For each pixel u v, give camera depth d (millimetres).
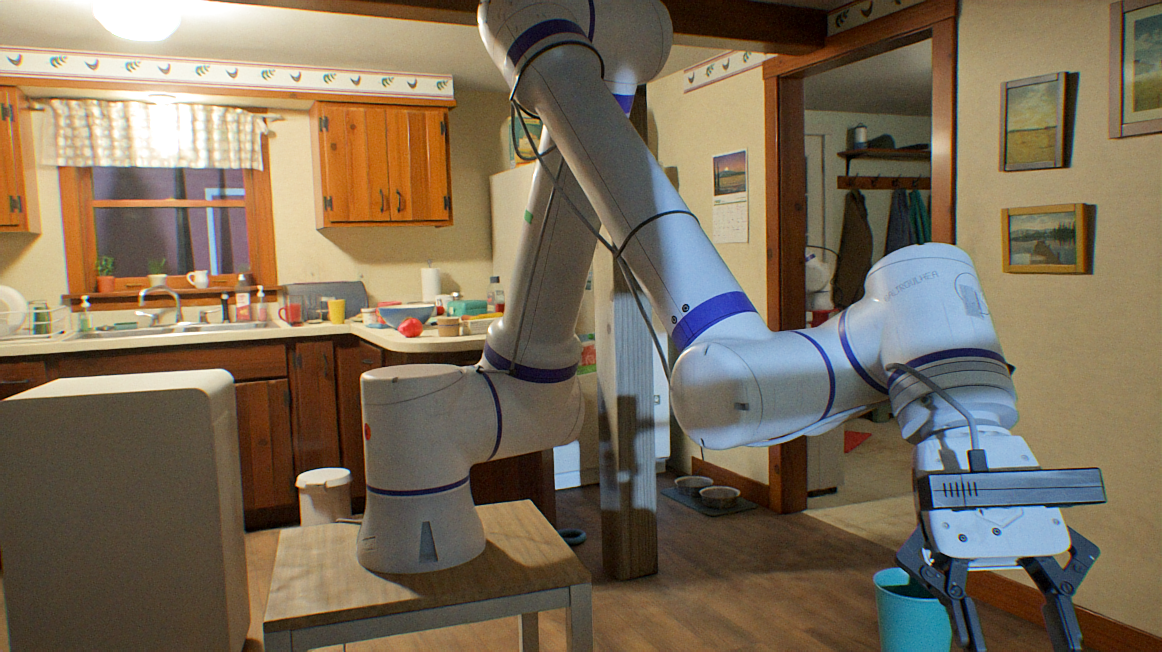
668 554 3209
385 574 1172
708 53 3831
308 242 4189
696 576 2983
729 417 701
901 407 703
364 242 4309
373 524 1202
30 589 2104
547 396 1278
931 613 761
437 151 4114
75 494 2113
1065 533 618
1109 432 2291
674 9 2894
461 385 1229
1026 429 2525
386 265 4366
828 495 3905
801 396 732
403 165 4046
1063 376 2404
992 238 2589
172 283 3979
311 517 3331
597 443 4134
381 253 4351
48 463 2092
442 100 4080
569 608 1159
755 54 3611
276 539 3529
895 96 5095
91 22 3049
